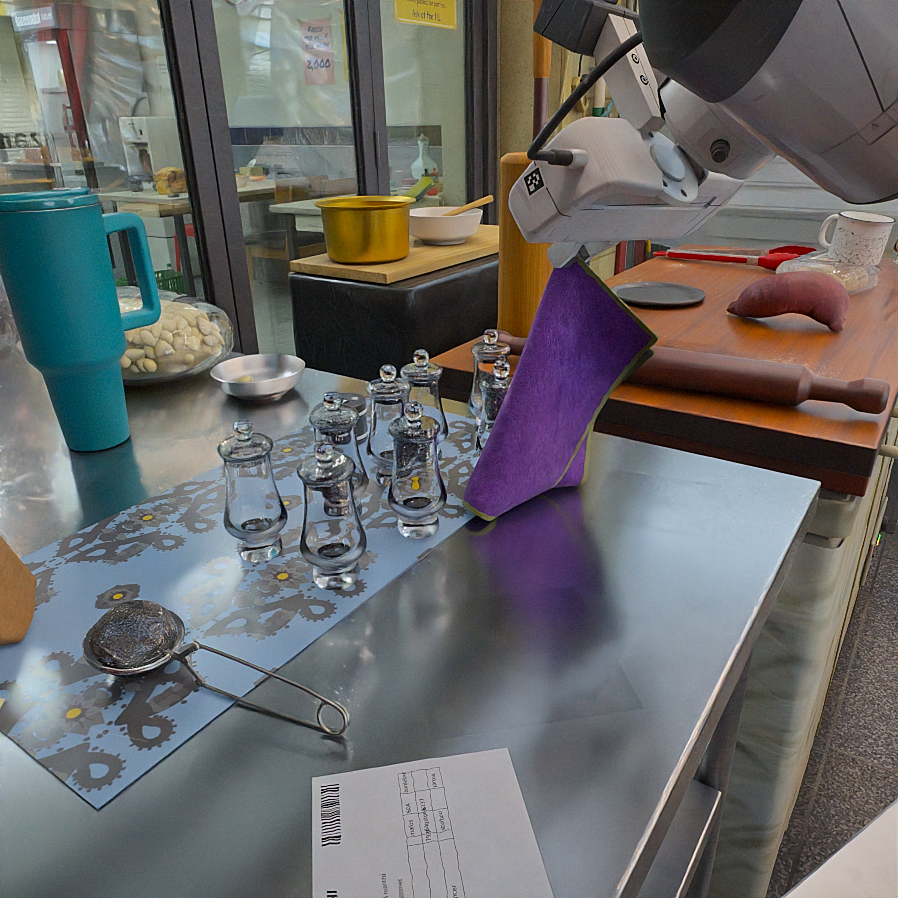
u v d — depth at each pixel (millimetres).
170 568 567
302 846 350
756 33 302
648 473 702
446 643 482
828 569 807
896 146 335
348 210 1190
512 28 2320
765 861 997
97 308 715
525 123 2407
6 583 519
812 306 1086
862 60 309
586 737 408
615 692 439
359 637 490
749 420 791
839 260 1294
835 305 1076
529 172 472
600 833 353
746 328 1121
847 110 324
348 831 356
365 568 562
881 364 953
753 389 822
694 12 305
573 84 2324
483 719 421
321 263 1257
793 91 322
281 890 330
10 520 643
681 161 521
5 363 1065
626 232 543
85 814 369
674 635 485
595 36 508
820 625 832
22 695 444
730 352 1012
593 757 395
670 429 835
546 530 610
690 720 417
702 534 599
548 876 334
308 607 519
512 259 1009
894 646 1697
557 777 383
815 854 1229
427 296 1203
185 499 670
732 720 769
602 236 531
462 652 474
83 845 353
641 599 521
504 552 581
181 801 375
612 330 606
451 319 1274
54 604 528
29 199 680
